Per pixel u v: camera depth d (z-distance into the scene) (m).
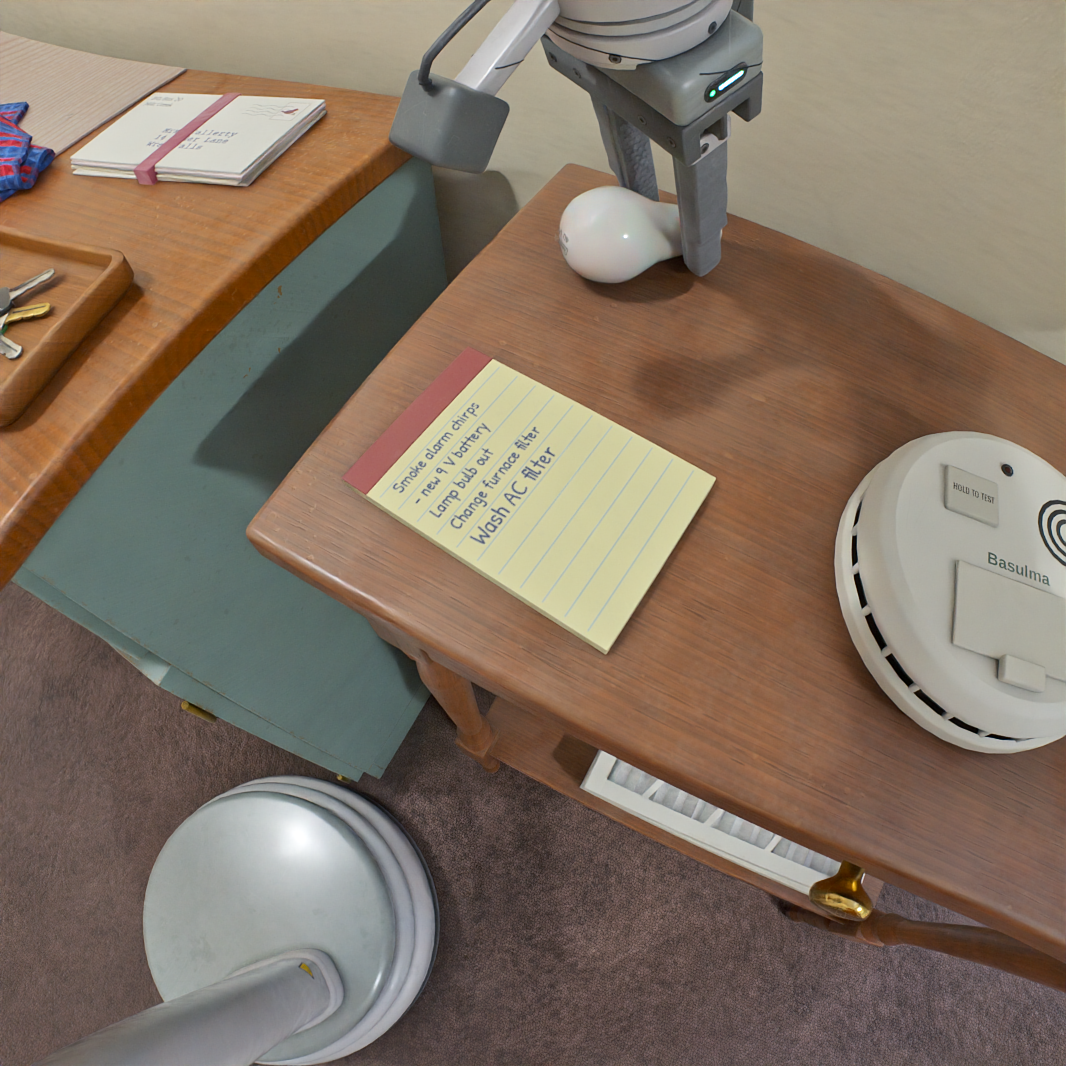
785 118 0.303
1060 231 0.267
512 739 0.751
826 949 0.814
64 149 0.370
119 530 0.307
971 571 0.196
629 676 0.220
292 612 0.517
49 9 0.478
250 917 0.690
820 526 0.247
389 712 0.860
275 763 0.956
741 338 0.295
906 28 0.237
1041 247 0.279
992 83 0.236
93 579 0.301
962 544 0.203
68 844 0.873
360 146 0.344
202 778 0.940
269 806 0.759
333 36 0.384
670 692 0.217
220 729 0.979
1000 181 0.266
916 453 0.222
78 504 0.274
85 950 0.797
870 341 0.297
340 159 0.337
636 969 0.815
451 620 0.230
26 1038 0.740
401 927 0.728
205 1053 0.366
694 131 0.186
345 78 0.413
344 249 0.380
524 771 0.733
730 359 0.288
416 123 0.160
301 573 0.245
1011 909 0.176
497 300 0.306
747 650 0.224
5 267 0.300
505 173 0.430
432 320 0.300
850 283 0.317
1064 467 0.262
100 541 0.297
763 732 0.210
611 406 0.275
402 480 0.252
